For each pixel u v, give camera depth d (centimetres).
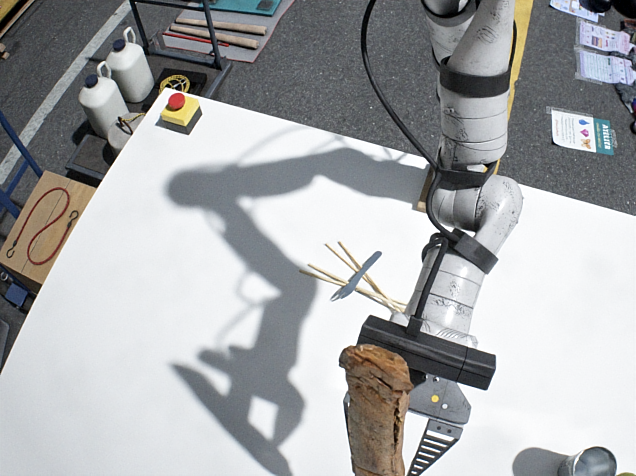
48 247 132.6
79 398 77.5
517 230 107.5
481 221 57.6
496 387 88.3
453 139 55.4
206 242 99.8
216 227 101.9
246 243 100.6
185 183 107.1
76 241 96.0
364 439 43.5
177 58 229.4
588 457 77.8
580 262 104.2
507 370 90.3
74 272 92.0
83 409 76.4
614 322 96.8
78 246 95.4
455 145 55.3
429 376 53.9
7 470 65.2
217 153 112.3
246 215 104.2
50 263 129.7
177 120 110.7
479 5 50.5
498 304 97.8
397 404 39.4
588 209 111.8
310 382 86.2
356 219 106.0
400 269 100.5
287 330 91.4
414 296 56.8
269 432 80.0
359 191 109.9
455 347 46.2
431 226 106.5
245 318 91.8
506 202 57.3
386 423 40.6
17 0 249.4
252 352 88.2
